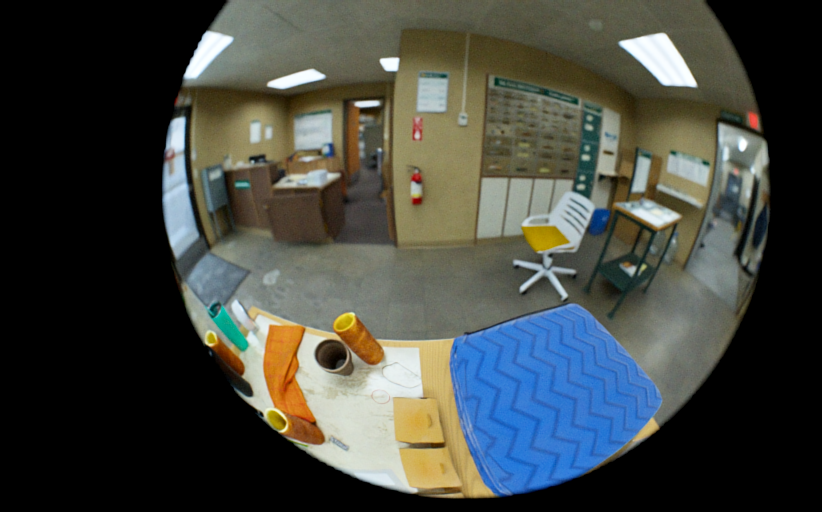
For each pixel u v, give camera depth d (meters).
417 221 2.128
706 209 1.098
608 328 1.039
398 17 1.231
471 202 2.192
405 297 1.465
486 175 2.128
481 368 0.303
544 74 1.907
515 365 0.301
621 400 0.123
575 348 0.318
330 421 0.121
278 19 0.552
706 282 0.890
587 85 2.045
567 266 1.950
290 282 1.220
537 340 0.363
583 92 2.065
